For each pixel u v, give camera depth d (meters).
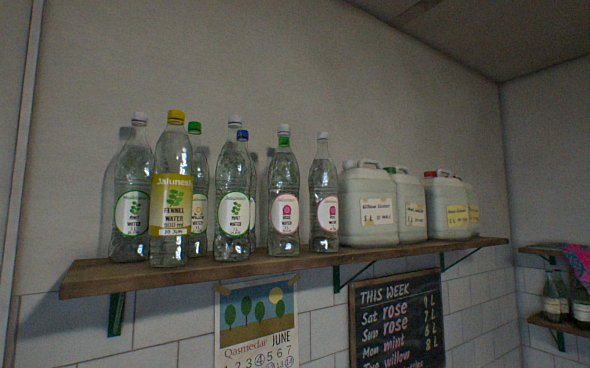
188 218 0.539
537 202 1.651
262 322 0.811
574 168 1.529
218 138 0.798
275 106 0.911
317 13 1.050
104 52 0.669
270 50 0.922
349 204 0.815
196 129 0.704
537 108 1.679
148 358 0.656
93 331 0.607
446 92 1.492
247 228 0.596
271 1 0.943
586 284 1.268
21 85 0.584
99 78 0.659
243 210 0.589
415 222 0.958
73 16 0.643
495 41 1.400
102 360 0.611
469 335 1.383
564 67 1.590
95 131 0.644
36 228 0.574
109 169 0.652
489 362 1.457
